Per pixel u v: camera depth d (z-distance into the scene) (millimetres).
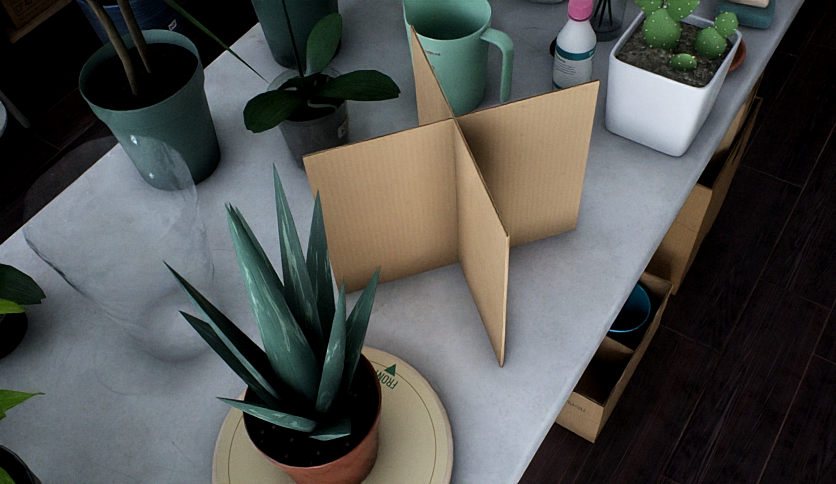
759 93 2160
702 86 970
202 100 1020
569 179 916
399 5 1300
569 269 965
